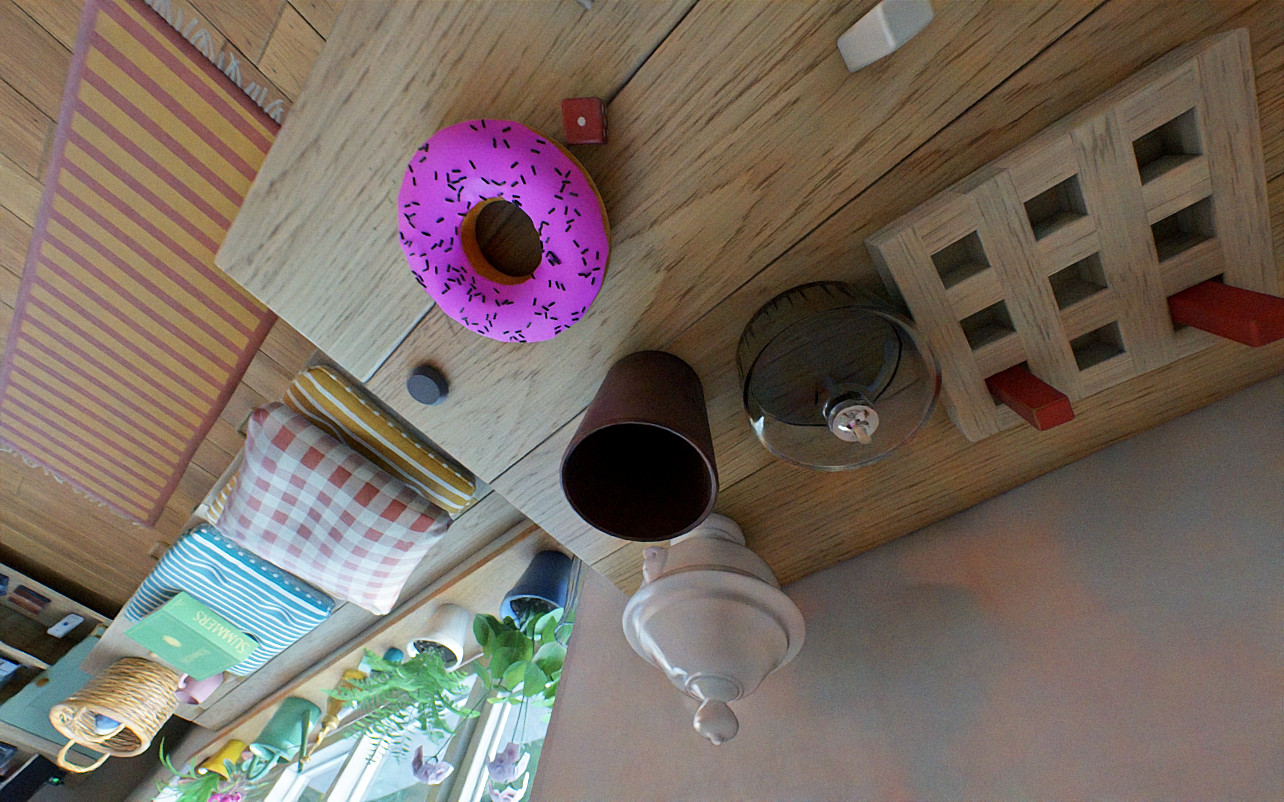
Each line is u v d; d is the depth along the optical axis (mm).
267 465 676
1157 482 228
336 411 732
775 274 226
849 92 186
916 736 222
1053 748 188
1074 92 178
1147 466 235
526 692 614
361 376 286
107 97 1003
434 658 880
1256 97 156
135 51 951
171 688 1374
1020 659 216
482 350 266
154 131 1028
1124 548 218
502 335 225
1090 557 225
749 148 200
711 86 190
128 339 1334
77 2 922
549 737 405
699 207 214
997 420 228
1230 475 210
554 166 183
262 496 705
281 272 255
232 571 998
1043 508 256
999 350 210
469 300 213
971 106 186
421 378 270
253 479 695
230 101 978
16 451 1658
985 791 193
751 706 292
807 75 185
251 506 714
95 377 1424
